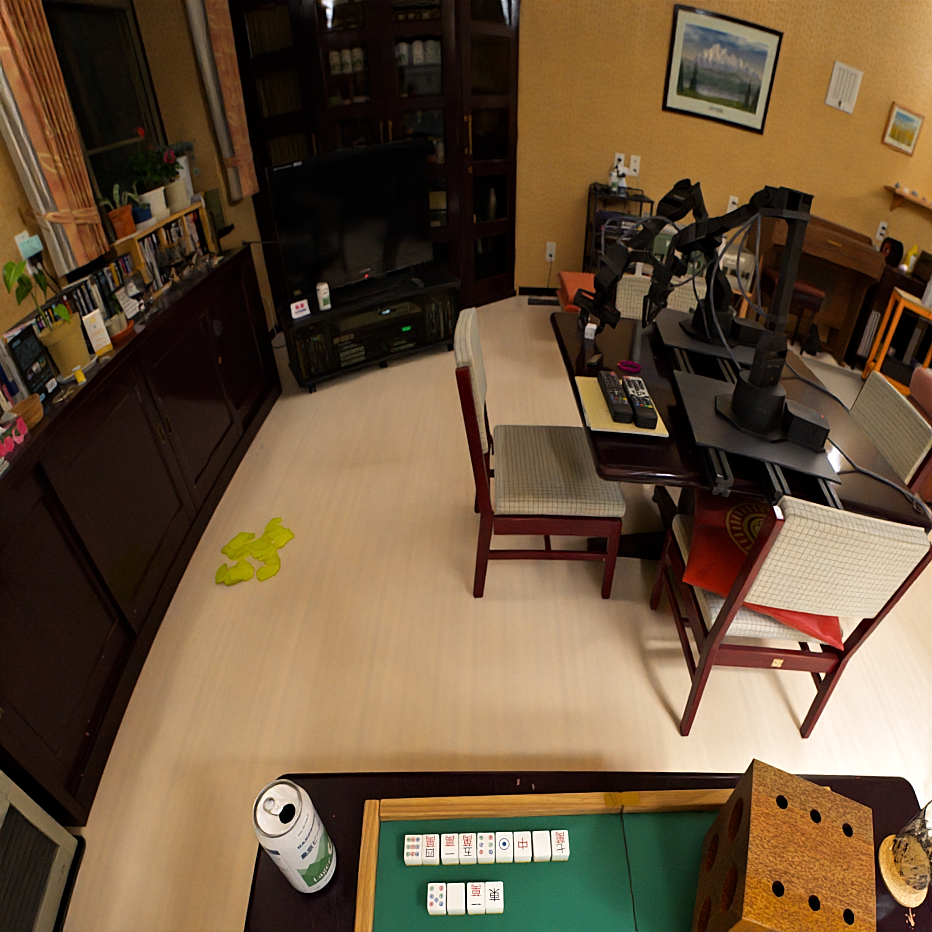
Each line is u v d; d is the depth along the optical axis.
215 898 1.163
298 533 1.793
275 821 0.467
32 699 1.055
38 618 1.054
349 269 2.126
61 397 1.038
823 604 0.980
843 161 2.163
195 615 1.610
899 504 1.001
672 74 1.979
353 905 0.557
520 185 2.603
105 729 1.327
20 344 0.906
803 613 1.071
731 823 0.492
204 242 1.723
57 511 1.069
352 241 2.032
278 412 2.316
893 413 1.241
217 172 1.884
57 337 0.994
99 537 1.242
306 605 1.608
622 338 1.342
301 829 0.472
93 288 1.171
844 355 3.009
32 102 0.731
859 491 1.003
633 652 1.514
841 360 3.026
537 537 1.758
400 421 2.189
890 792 0.625
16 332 0.922
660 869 0.565
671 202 0.990
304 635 1.545
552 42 1.909
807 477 0.974
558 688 1.446
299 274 1.989
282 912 0.551
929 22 1.405
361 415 2.236
